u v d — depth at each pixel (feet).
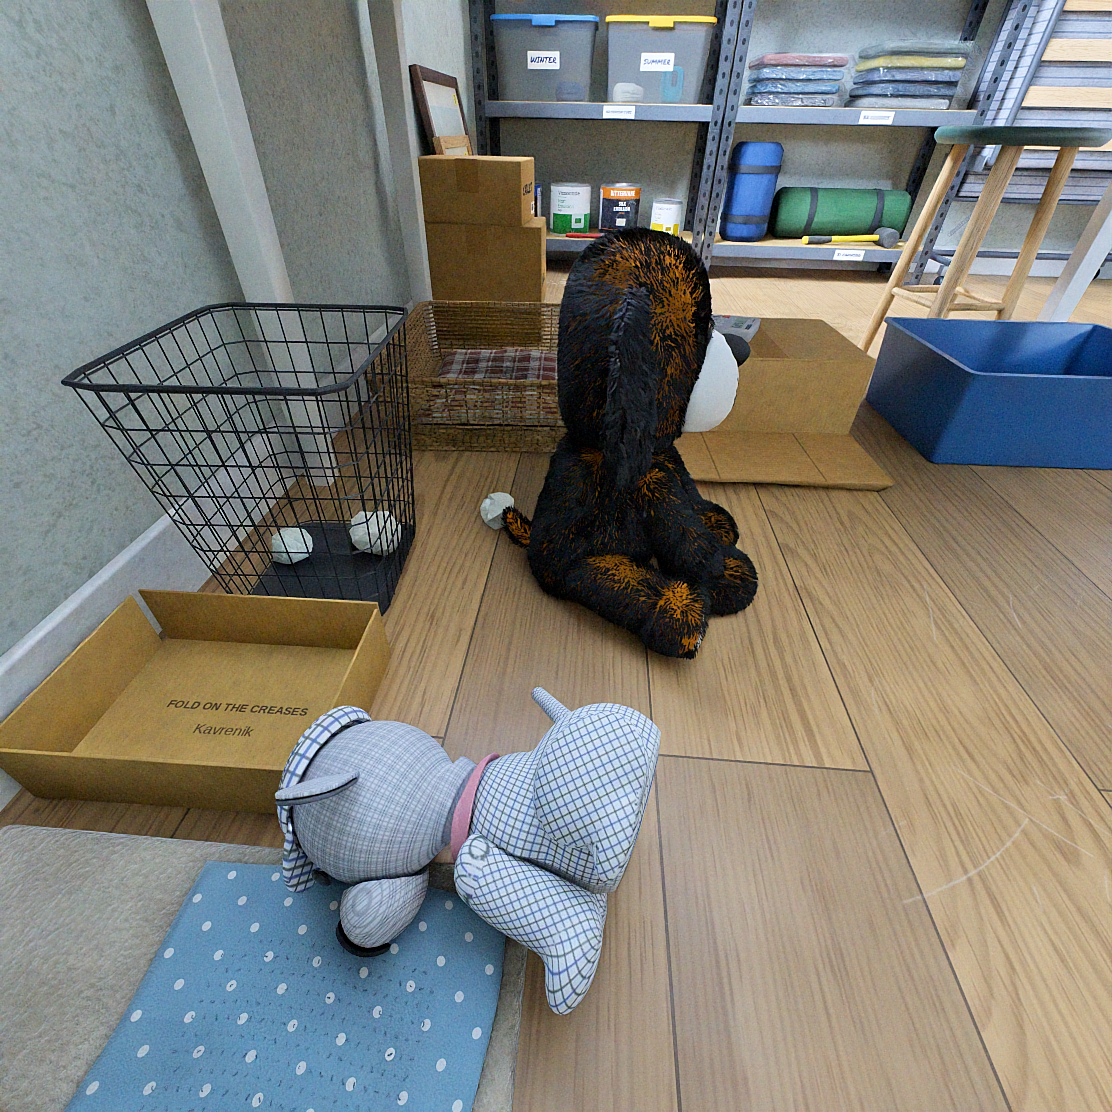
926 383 2.995
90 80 1.563
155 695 1.681
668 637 1.721
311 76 2.712
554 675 1.782
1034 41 5.087
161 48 1.802
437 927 1.119
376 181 3.560
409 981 1.050
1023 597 2.127
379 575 2.142
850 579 2.194
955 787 1.500
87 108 1.559
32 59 1.403
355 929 0.967
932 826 1.414
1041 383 2.642
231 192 1.904
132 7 1.684
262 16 2.307
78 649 1.534
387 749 1.054
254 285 2.099
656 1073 1.034
